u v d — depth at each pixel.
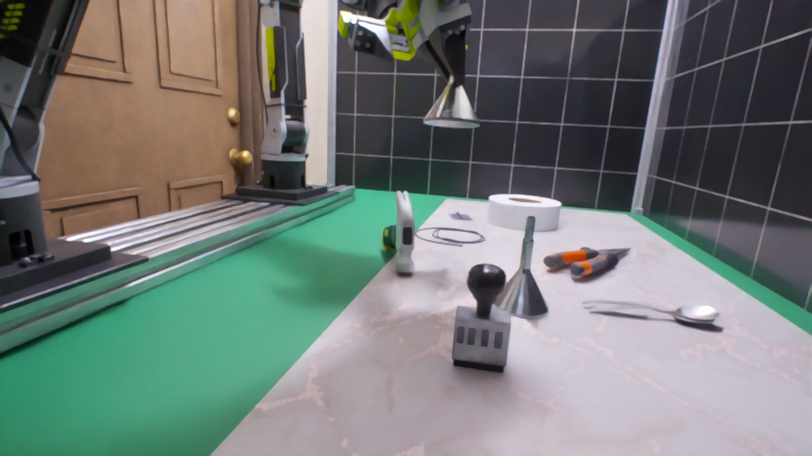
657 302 0.526
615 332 0.438
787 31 0.626
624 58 1.132
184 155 1.352
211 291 0.495
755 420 0.307
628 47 1.125
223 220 0.700
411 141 1.309
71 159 0.990
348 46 1.289
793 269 0.563
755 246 0.650
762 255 0.631
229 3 1.497
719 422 0.303
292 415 0.287
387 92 1.293
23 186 0.377
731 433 0.292
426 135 1.295
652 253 0.760
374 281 0.547
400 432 0.276
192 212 0.719
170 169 1.299
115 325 0.402
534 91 1.200
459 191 1.309
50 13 0.343
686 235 0.889
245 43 1.557
